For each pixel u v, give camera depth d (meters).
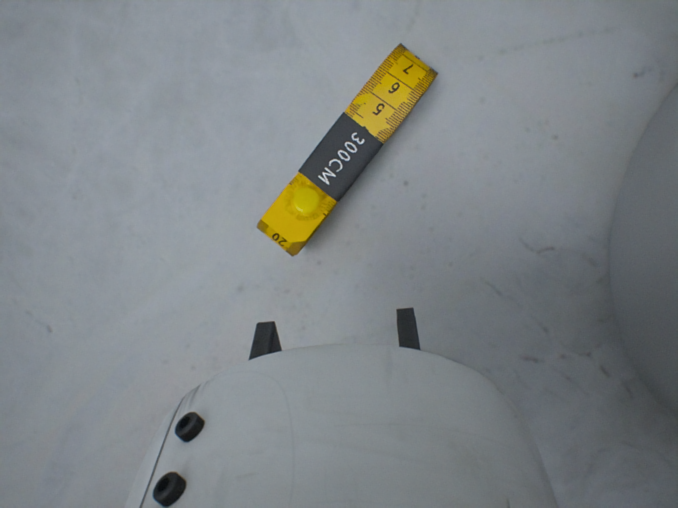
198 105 0.258
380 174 0.257
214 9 0.252
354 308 0.266
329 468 0.079
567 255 0.257
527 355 0.264
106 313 0.273
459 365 0.105
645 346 0.218
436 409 0.090
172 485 0.082
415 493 0.076
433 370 0.099
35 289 0.274
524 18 0.245
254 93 0.256
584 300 0.259
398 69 0.229
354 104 0.234
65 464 0.285
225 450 0.086
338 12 0.249
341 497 0.075
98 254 0.270
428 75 0.229
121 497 0.286
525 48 0.247
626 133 0.249
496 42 0.247
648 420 0.265
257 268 0.266
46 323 0.276
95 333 0.275
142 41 0.256
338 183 0.238
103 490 0.286
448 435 0.086
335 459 0.081
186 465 0.088
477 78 0.249
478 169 0.254
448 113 0.252
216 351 0.273
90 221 0.268
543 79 0.248
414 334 0.125
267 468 0.081
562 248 0.257
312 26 0.250
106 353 0.276
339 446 0.082
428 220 0.259
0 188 0.268
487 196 0.256
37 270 0.272
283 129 0.257
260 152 0.259
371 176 0.258
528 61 0.247
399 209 0.259
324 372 0.096
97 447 0.283
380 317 0.266
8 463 0.287
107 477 0.285
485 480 0.081
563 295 0.260
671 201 0.190
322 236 0.262
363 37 0.250
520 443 0.093
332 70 0.252
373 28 0.249
